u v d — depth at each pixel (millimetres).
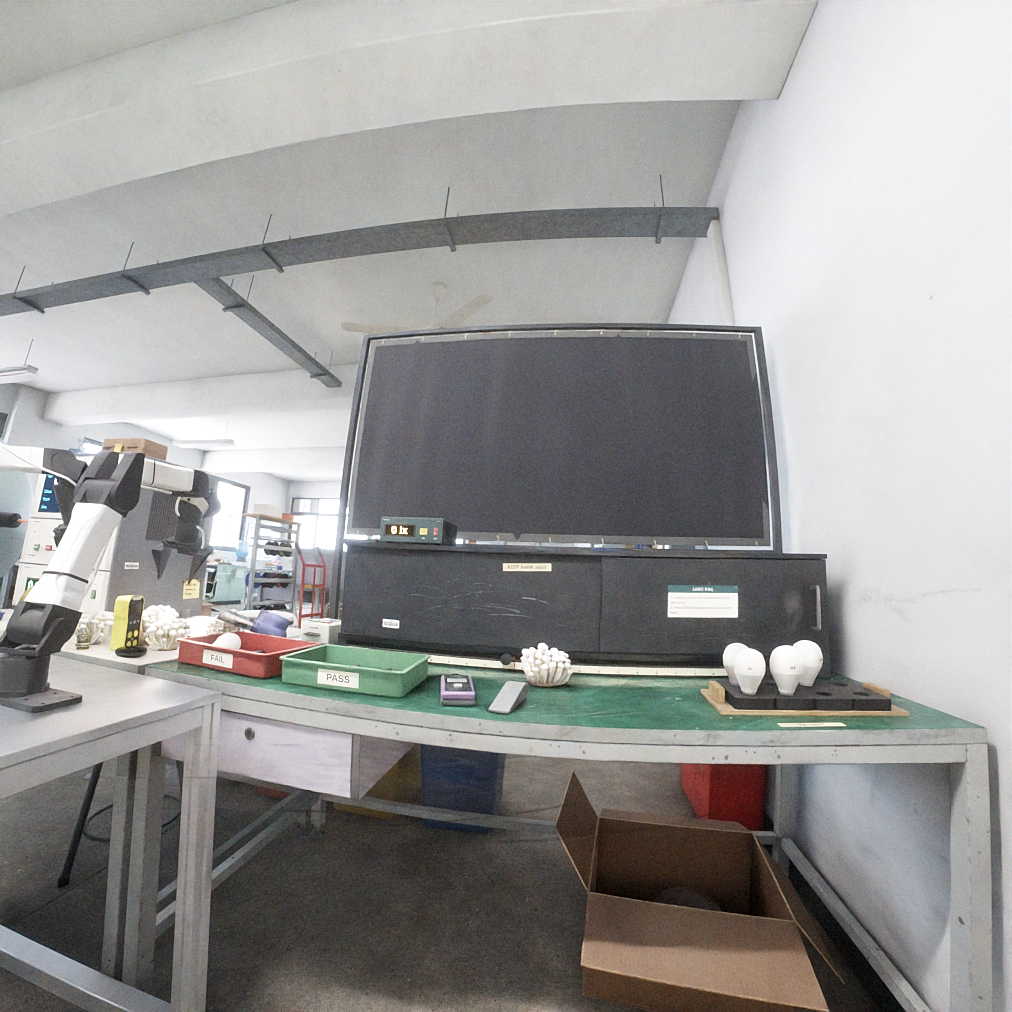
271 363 4332
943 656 715
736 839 1065
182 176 2033
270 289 3081
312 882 1104
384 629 1155
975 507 661
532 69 1276
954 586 701
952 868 579
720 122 1724
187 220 2344
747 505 1375
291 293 3144
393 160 2014
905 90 754
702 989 629
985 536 640
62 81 1444
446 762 1479
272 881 1087
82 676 682
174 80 1310
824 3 987
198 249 2602
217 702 691
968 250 653
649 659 1045
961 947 541
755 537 1355
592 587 1109
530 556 1143
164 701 617
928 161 719
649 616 1069
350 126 1484
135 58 1389
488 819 1279
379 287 3107
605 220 2088
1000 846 559
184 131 1457
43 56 1408
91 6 1268
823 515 1178
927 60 690
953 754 586
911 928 702
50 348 3848
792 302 1332
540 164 2032
